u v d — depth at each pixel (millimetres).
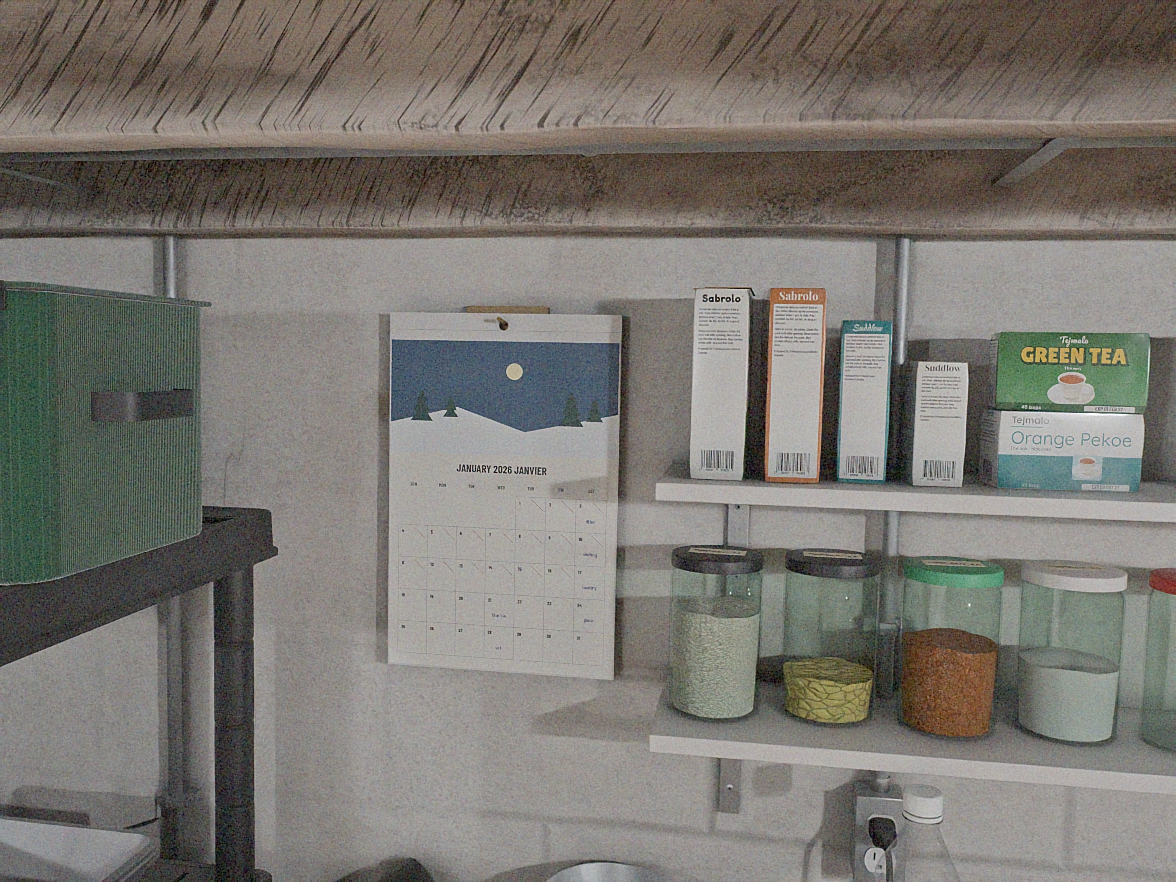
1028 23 584
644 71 617
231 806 1163
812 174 1044
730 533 1188
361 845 1303
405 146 678
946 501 956
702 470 1032
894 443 1125
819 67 602
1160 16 572
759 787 1212
